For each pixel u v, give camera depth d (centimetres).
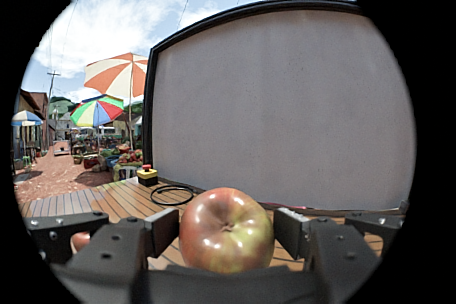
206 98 45.6
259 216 7.1
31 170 156.9
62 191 132.6
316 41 24.7
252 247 5.5
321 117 28.5
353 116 23.1
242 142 41.1
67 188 148.7
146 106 57.8
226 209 8.0
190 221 7.0
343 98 24.0
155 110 60.7
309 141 31.1
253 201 8.0
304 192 32.3
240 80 39.4
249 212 7.3
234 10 32.3
